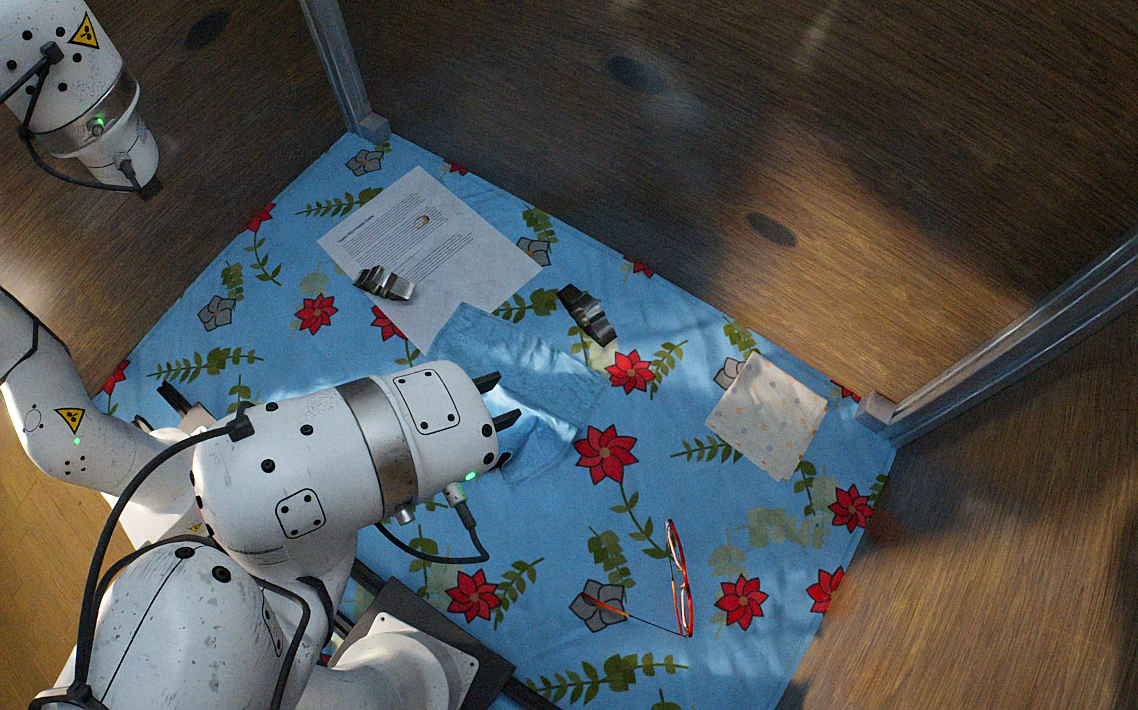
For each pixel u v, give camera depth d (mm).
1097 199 347
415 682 480
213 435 222
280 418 257
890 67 387
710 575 657
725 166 584
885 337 635
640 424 734
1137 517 257
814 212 559
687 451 721
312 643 260
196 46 598
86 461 425
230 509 227
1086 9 259
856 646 514
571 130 681
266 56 703
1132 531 256
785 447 721
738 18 434
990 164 393
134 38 519
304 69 777
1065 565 301
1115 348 356
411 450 280
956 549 448
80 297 629
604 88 593
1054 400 414
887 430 707
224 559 204
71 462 410
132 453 488
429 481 293
